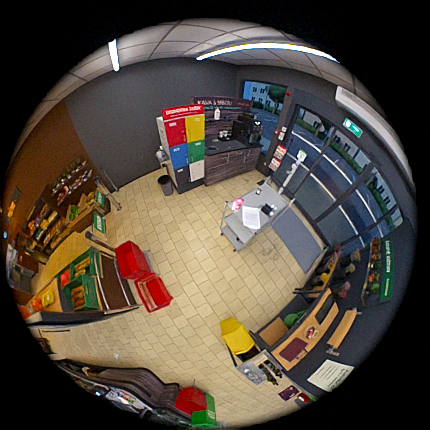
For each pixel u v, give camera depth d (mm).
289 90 878
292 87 772
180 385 640
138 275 1338
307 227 2253
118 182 2530
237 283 1738
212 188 2664
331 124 782
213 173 2334
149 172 2926
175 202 2454
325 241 2009
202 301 1594
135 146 2088
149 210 2350
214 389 609
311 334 558
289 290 1630
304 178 1975
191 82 1302
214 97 1330
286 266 1849
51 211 1288
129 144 1952
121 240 2005
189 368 931
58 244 1672
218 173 2410
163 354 1052
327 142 1066
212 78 1319
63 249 1697
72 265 948
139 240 2029
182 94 1525
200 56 552
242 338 892
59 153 775
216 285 1722
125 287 1464
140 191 2616
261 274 1800
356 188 924
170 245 2014
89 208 1791
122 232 2087
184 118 1201
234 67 1053
